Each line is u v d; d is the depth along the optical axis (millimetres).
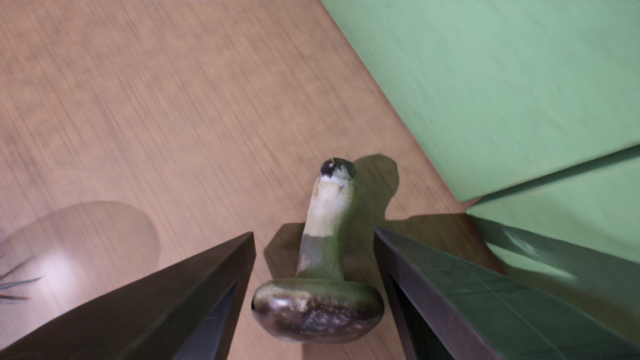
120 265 124
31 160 128
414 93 125
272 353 123
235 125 137
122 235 126
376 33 126
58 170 128
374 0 117
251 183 134
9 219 124
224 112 138
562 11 67
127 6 143
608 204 80
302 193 134
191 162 133
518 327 56
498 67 87
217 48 143
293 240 131
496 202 117
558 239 100
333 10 144
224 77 141
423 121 129
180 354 90
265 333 124
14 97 132
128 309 68
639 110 65
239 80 141
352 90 144
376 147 141
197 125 136
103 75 137
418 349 89
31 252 122
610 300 95
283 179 135
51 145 130
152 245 126
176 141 134
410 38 111
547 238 104
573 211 90
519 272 126
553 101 79
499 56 85
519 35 78
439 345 89
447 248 135
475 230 137
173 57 141
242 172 134
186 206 130
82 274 122
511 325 57
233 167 134
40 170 128
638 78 62
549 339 53
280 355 123
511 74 85
